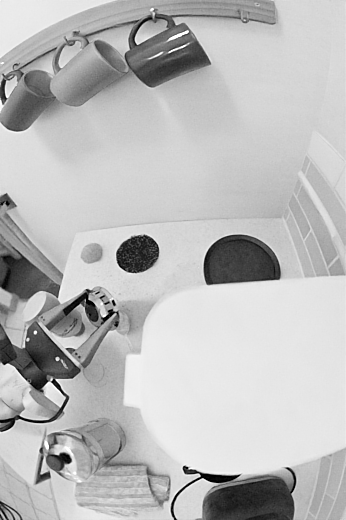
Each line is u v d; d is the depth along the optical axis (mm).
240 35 141
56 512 520
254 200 479
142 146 353
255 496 160
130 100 262
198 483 240
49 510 515
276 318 147
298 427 101
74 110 262
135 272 472
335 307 142
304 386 117
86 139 324
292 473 210
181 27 113
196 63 162
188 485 236
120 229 560
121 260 494
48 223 540
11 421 160
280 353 133
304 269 424
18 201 442
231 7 86
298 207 422
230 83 230
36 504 522
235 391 125
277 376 125
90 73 158
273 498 141
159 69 168
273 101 247
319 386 114
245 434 107
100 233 563
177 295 167
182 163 392
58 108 250
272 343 138
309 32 90
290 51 144
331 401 105
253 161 376
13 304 1471
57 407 216
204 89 245
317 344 131
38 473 324
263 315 150
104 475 230
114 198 476
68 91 177
